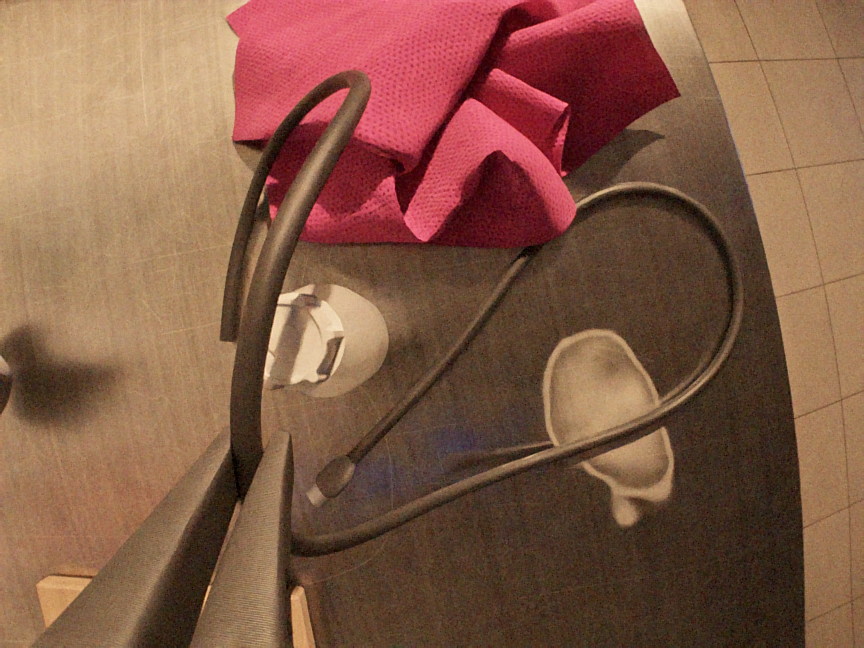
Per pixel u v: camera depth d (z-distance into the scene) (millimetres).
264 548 71
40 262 210
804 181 1135
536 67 194
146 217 213
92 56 213
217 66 215
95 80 213
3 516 206
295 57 196
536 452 216
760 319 221
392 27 182
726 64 1135
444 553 214
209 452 91
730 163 222
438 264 216
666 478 218
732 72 1135
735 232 221
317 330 126
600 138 218
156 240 212
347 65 184
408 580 213
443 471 215
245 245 210
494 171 197
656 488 217
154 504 210
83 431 209
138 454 210
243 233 207
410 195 207
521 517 215
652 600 216
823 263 1132
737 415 219
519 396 216
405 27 180
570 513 216
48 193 211
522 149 183
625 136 220
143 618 56
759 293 221
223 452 92
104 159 212
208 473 85
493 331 217
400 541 213
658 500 217
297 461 213
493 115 194
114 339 211
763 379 220
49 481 208
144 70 214
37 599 206
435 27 177
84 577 207
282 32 205
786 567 219
